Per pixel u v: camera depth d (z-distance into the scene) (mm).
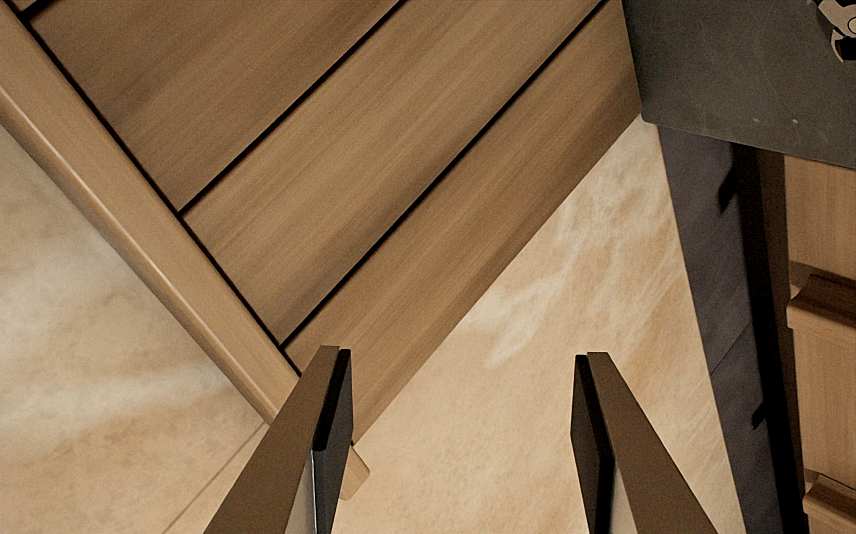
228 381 434
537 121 516
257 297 414
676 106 575
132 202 332
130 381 395
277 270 417
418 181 464
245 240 398
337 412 148
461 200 492
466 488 617
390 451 543
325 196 422
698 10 508
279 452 132
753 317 872
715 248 764
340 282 453
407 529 583
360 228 445
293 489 124
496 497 649
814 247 653
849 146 512
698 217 724
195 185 370
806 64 489
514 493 665
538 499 694
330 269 440
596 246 631
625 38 549
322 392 148
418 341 507
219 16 353
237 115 373
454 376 564
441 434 575
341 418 153
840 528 871
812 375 774
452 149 474
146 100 343
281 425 139
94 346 377
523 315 596
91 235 359
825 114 506
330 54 396
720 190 734
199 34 349
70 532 400
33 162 334
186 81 352
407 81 435
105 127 335
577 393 158
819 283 671
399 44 423
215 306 375
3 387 356
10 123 305
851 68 474
